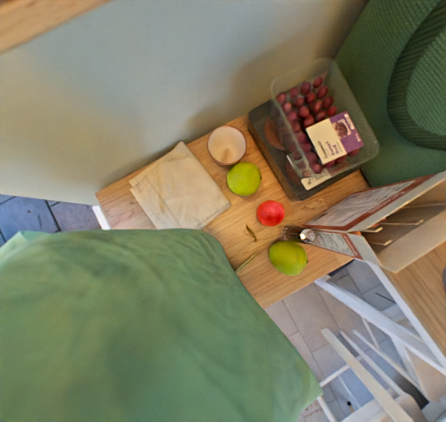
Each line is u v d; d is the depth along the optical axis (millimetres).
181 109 262
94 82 170
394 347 1162
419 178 209
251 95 317
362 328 1171
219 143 308
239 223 324
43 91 157
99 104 193
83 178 296
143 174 329
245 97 314
